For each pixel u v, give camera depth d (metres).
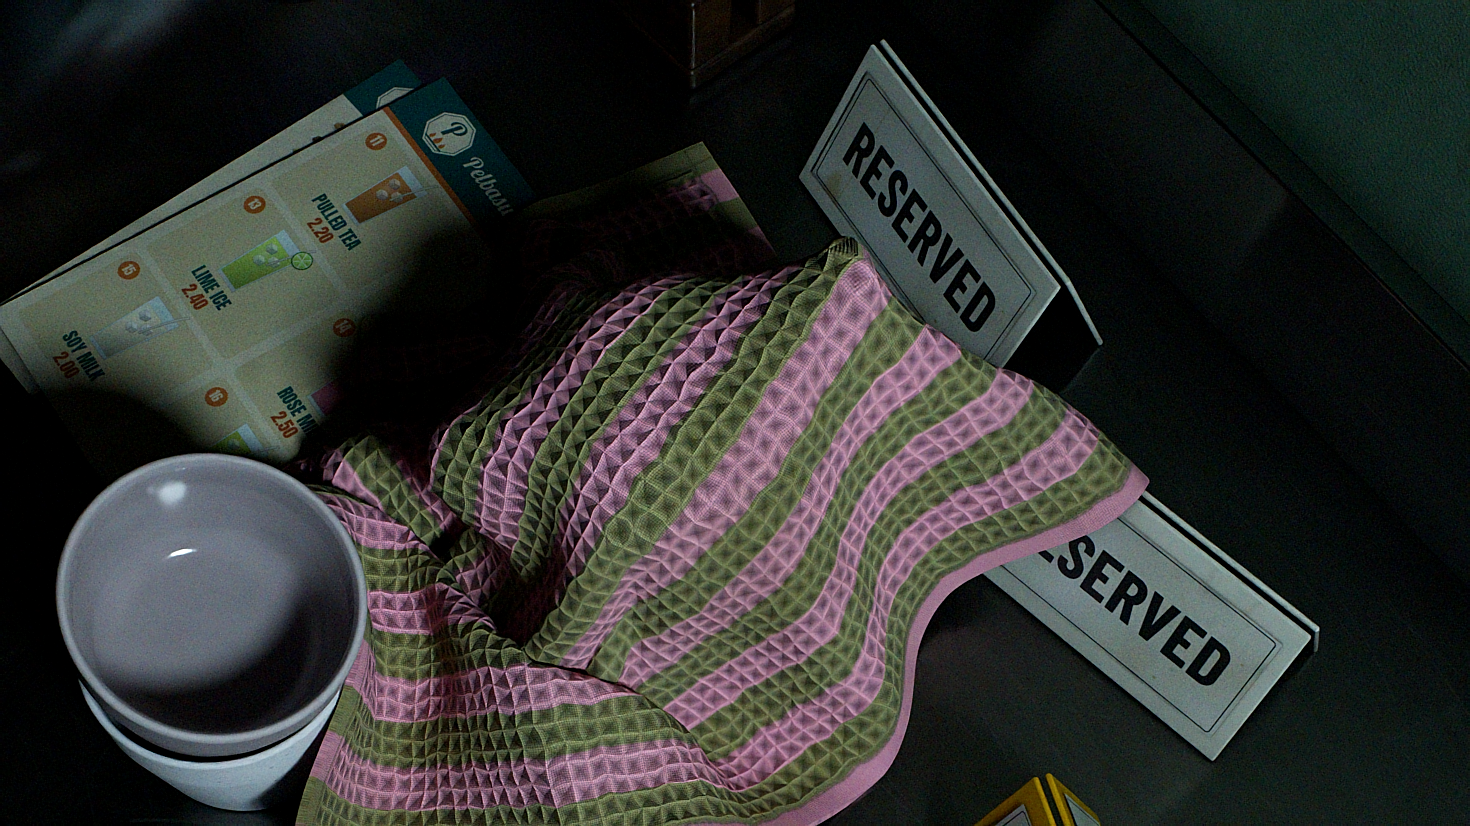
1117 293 0.782
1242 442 0.759
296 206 0.788
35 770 0.703
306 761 0.662
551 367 0.619
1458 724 0.717
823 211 0.793
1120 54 0.726
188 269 0.776
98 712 0.646
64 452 0.750
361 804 0.687
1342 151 0.683
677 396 0.605
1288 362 0.748
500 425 0.621
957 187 0.734
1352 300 0.696
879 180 0.763
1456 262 0.668
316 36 0.823
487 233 0.784
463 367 0.750
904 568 0.693
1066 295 0.745
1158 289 0.783
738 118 0.811
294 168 0.794
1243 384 0.768
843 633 0.666
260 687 0.668
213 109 0.808
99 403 0.754
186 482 0.634
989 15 0.782
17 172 0.796
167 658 0.661
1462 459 0.696
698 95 0.815
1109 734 0.714
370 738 0.689
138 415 0.752
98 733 0.709
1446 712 0.719
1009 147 0.807
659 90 0.815
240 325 0.767
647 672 0.678
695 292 0.618
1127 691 0.718
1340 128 0.677
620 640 0.662
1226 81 0.713
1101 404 0.764
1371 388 0.716
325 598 0.664
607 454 0.605
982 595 0.734
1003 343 0.737
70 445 0.751
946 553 0.698
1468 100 0.621
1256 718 0.717
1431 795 0.707
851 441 0.635
